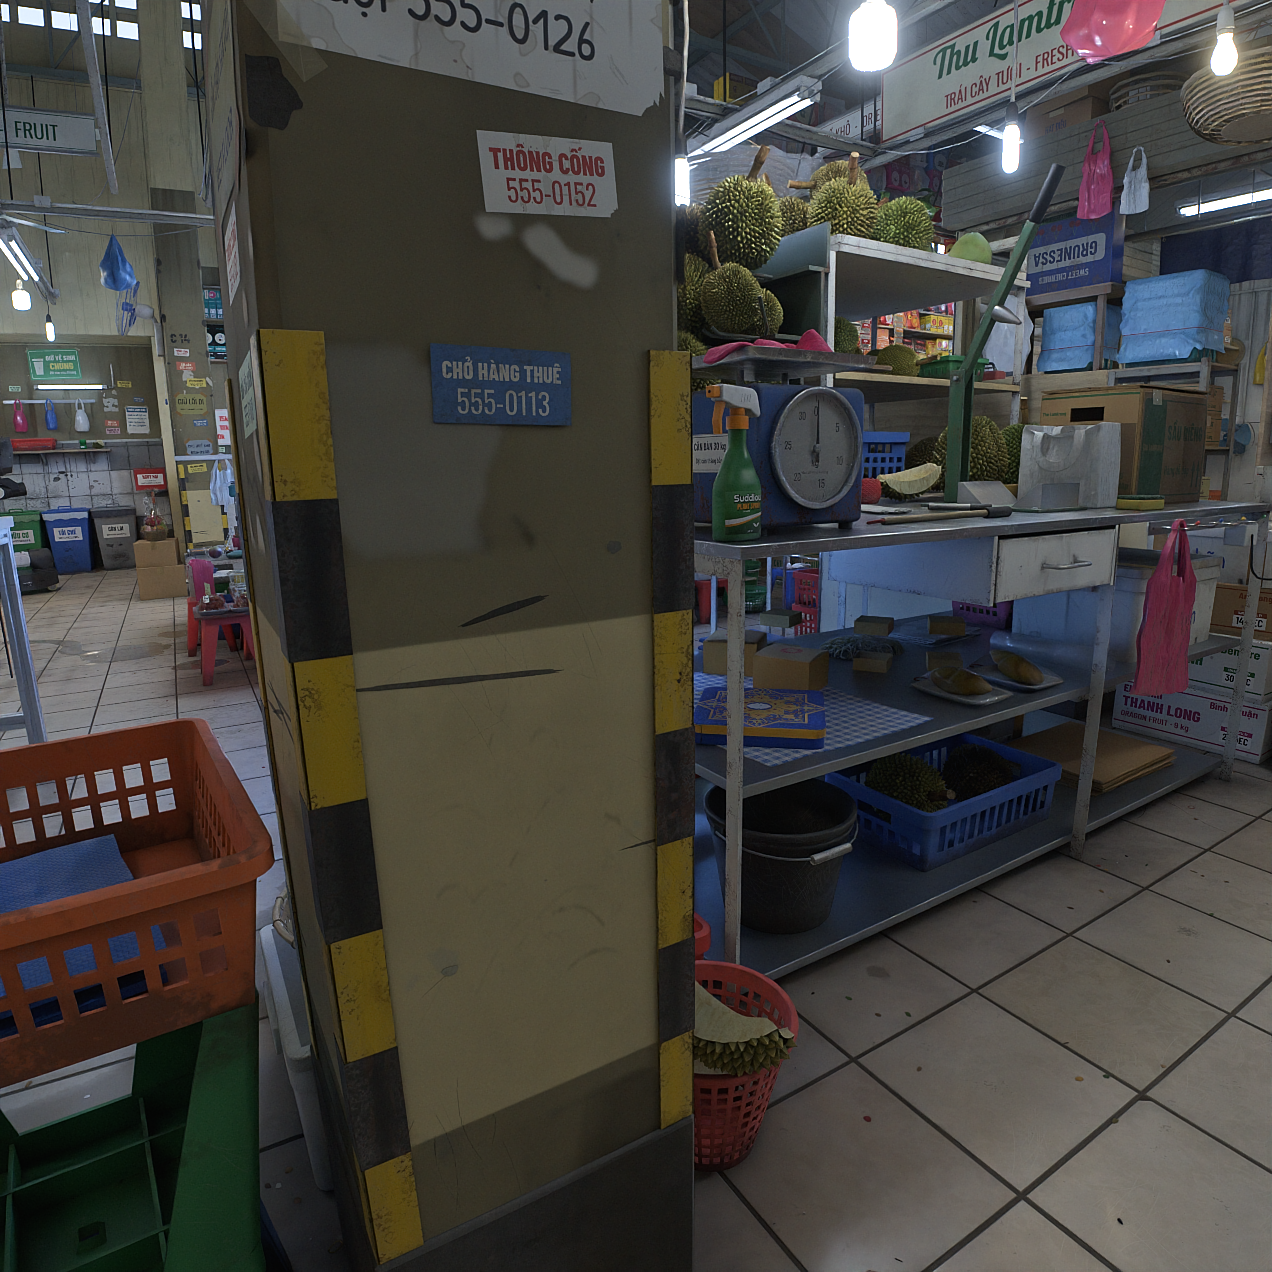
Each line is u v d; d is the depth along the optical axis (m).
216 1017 0.511
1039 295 4.473
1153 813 2.003
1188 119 2.847
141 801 2.200
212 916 0.624
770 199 2.030
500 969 0.607
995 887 1.684
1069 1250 0.873
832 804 1.556
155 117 5.324
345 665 0.503
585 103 0.518
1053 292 4.398
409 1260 0.603
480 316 0.511
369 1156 0.571
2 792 0.673
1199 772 2.117
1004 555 1.416
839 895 1.565
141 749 0.738
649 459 0.596
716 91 5.781
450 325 0.502
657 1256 0.754
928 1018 1.289
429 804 0.553
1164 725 2.514
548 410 0.546
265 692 0.730
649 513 0.605
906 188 6.727
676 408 0.597
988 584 1.417
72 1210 0.645
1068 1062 1.172
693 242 2.220
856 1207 0.949
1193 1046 1.188
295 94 0.432
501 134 0.495
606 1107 0.690
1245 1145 0.996
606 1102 0.689
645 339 0.577
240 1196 0.558
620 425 0.579
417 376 0.496
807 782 1.602
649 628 0.623
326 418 0.471
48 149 4.594
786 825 1.626
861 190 2.128
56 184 6.873
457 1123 0.611
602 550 0.589
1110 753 2.155
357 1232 0.670
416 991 0.573
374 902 0.540
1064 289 4.349
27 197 6.778
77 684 3.460
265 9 0.416
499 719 0.570
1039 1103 1.097
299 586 0.479
